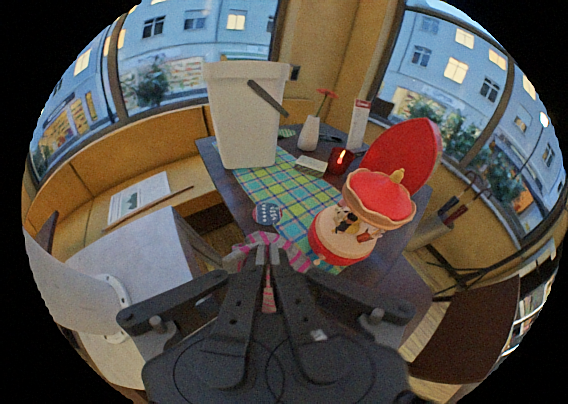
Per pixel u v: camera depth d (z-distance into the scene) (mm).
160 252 164
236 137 274
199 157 820
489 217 557
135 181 605
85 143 334
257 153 325
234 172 340
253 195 298
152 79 1001
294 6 336
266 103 230
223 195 287
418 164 279
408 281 468
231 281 67
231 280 68
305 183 348
